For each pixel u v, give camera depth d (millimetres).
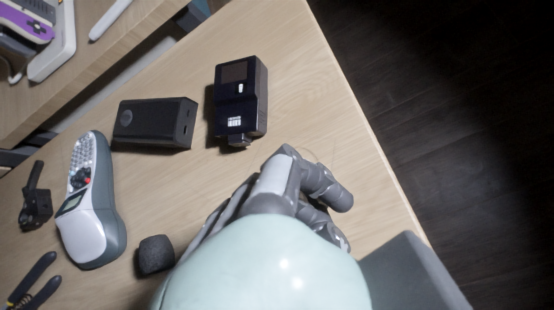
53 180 450
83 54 402
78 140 402
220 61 339
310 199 183
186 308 66
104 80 461
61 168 447
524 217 759
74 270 388
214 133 292
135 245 346
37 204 420
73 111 502
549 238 730
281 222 78
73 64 409
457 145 857
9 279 455
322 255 76
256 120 272
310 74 283
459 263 803
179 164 338
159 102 325
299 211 168
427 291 63
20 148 520
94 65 396
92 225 332
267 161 130
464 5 918
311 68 283
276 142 286
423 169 885
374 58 1017
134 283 336
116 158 392
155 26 372
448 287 62
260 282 67
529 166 773
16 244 465
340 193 163
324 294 68
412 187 890
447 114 883
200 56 355
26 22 384
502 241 770
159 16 361
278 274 69
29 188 450
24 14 384
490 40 868
